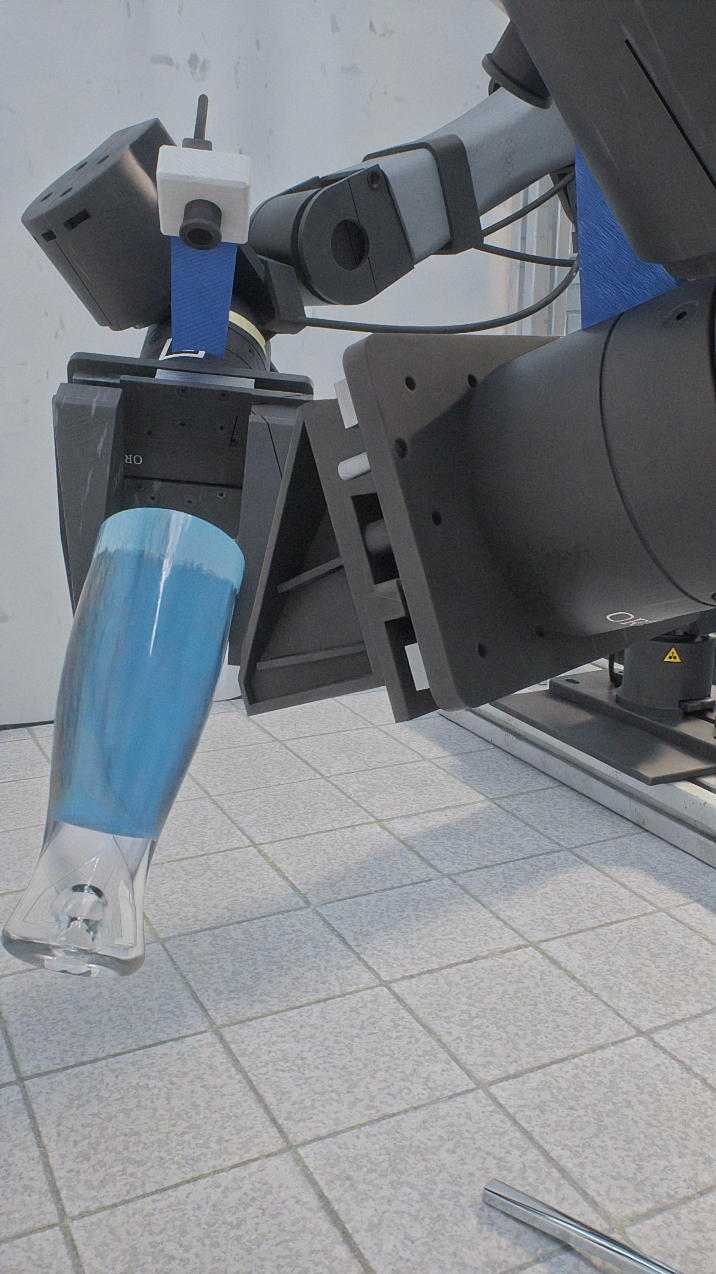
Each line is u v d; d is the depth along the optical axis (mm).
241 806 776
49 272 868
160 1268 384
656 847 718
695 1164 436
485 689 212
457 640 208
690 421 186
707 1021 530
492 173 587
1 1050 502
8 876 669
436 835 732
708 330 186
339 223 552
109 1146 442
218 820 752
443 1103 470
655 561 203
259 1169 431
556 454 205
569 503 205
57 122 844
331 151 947
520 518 213
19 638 928
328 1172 429
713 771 734
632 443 194
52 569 924
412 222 563
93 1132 450
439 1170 431
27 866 682
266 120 924
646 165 158
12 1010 533
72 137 850
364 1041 512
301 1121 458
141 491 478
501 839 727
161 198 440
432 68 974
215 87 890
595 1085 482
